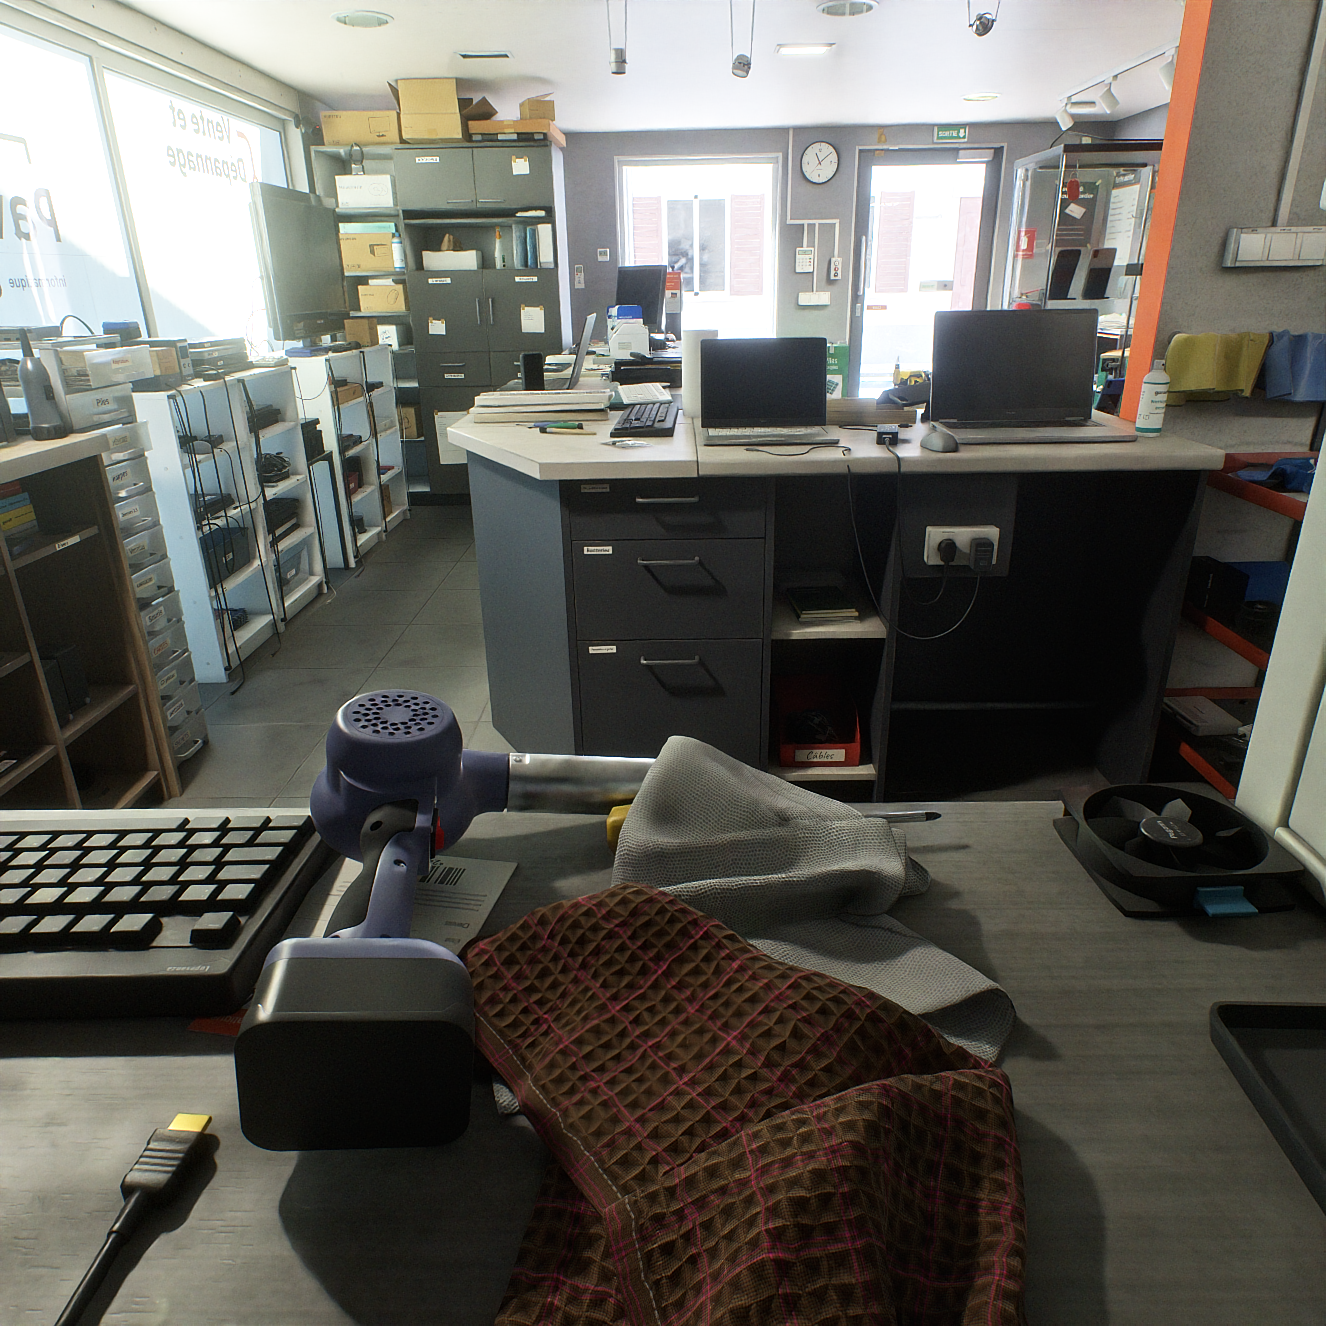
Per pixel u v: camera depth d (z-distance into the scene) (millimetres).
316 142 5205
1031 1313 301
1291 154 2115
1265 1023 405
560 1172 336
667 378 3288
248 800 2492
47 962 430
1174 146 2176
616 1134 343
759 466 2008
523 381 2707
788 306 6931
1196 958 455
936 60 4521
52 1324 303
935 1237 310
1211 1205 335
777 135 6514
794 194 6651
